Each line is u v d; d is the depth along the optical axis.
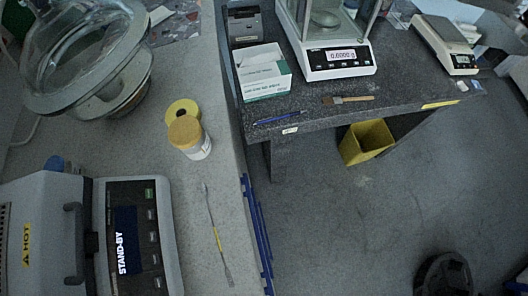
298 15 0.416
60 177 0.180
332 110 0.500
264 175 1.265
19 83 0.393
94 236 0.194
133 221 0.243
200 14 0.502
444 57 0.551
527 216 1.125
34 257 0.126
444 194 1.218
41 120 0.382
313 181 1.254
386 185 1.244
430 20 0.571
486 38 0.897
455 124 1.434
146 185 0.272
